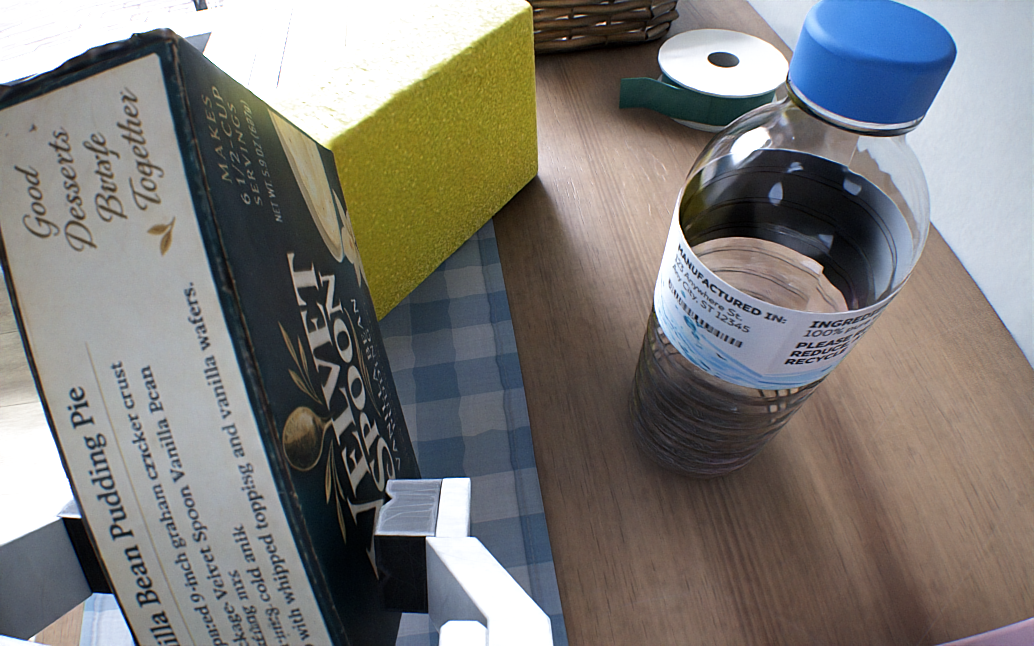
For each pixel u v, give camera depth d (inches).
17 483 46.30
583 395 9.73
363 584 3.59
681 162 12.99
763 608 7.62
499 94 10.12
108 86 2.77
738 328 5.12
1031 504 8.02
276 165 3.89
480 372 10.08
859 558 7.88
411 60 8.81
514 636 2.66
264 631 3.05
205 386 2.90
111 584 2.98
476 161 10.61
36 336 2.85
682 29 16.42
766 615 7.56
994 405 9.05
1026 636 5.12
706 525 8.36
